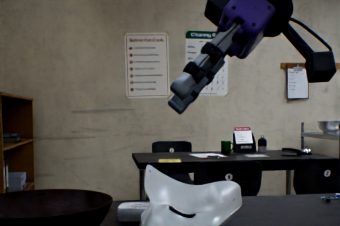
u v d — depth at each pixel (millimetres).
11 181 3491
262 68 4382
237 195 589
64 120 4174
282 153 3489
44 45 4111
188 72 422
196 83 425
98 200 596
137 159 3143
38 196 623
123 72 4216
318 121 4183
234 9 438
